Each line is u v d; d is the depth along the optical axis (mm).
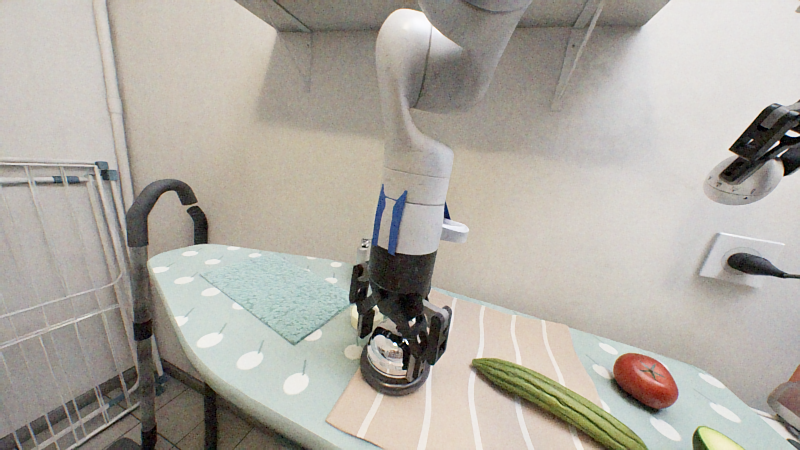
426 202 210
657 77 397
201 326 338
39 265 781
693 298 437
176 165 834
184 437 896
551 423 276
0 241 707
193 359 293
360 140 591
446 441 241
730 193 316
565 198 473
